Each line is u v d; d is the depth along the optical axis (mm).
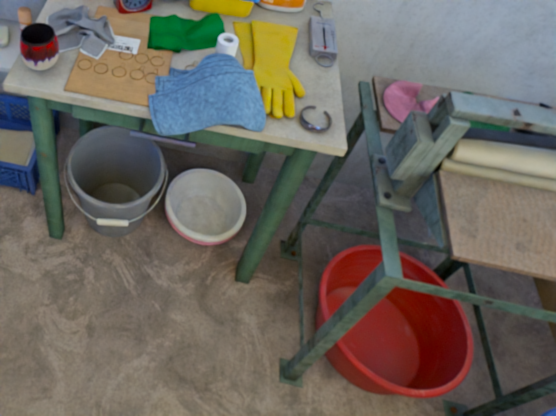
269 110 1048
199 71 1061
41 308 1523
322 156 1767
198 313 1520
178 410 1348
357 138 1245
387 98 1155
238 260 1636
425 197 941
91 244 1666
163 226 1714
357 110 1577
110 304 1534
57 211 1540
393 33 1354
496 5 1231
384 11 1314
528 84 1367
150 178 1674
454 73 1397
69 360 1426
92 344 1456
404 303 1509
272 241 1684
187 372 1410
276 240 1686
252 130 1015
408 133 920
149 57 1163
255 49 1176
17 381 1388
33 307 1524
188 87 1043
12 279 1582
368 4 1310
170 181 1837
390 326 1500
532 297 1570
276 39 1198
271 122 1041
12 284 1571
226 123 989
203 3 1265
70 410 1344
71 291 1559
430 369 1371
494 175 920
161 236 1689
